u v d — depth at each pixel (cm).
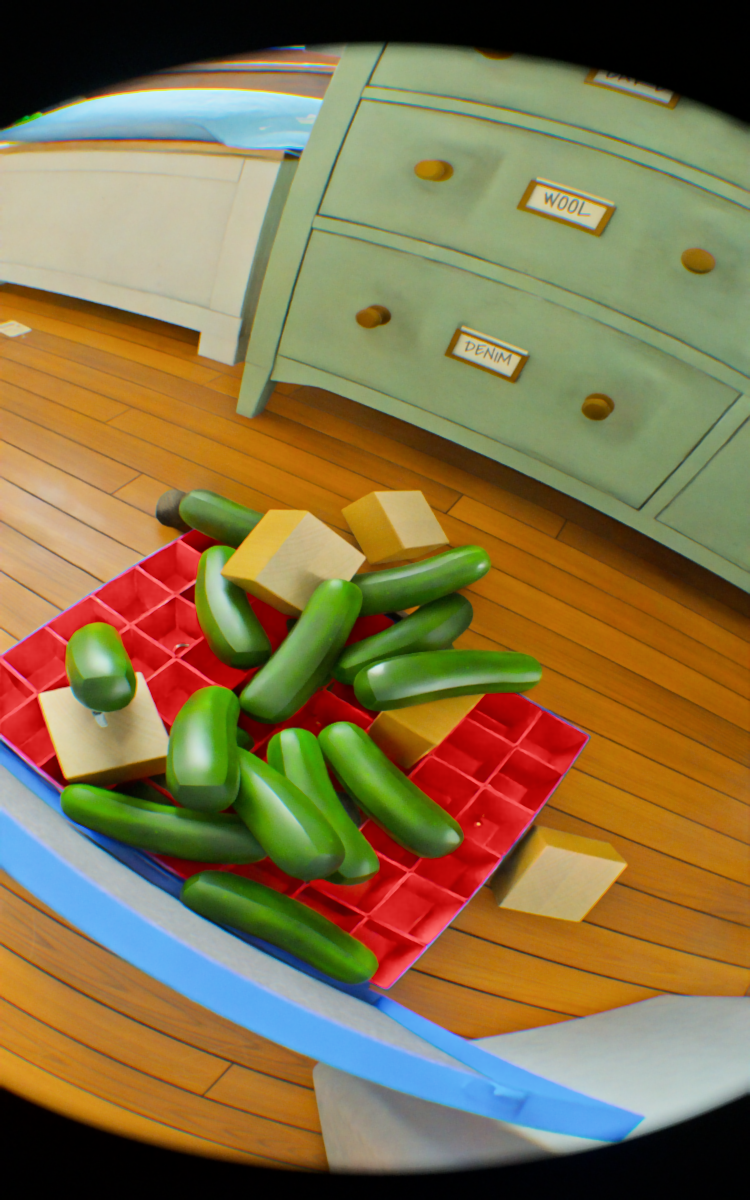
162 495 65.6
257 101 49.7
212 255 73.6
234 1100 30.4
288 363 72.1
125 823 36.5
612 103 28.8
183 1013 35.7
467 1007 40.9
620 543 83.7
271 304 64.8
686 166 32.2
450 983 42.3
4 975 33.2
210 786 34.6
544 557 77.7
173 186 63.7
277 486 74.6
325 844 34.6
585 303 49.8
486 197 43.8
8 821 12.1
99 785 41.0
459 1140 15.8
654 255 42.2
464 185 43.3
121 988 35.8
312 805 38.0
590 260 45.6
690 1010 34.0
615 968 45.3
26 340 86.1
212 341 87.6
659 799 58.8
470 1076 10.2
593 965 45.3
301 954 34.3
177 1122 27.1
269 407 85.0
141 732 40.5
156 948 11.2
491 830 52.8
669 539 68.4
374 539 65.2
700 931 49.1
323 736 46.0
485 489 83.6
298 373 72.8
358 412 88.8
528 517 82.0
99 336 90.3
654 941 47.8
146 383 83.2
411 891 47.4
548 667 66.7
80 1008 33.4
